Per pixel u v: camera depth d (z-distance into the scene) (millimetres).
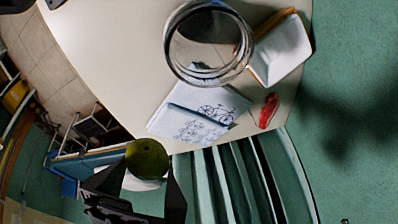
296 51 189
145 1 144
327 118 214
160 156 162
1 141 390
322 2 122
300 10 157
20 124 852
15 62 579
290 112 374
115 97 259
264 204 353
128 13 151
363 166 114
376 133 90
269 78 222
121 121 314
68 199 1240
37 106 1078
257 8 164
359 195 111
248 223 347
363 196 100
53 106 1160
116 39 176
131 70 223
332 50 153
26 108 988
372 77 86
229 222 321
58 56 790
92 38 163
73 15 124
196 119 318
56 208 1040
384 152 71
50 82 936
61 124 1404
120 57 200
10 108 611
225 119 344
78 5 116
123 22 159
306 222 261
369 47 75
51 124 1366
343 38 118
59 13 110
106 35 167
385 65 57
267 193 343
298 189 340
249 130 412
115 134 1700
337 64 153
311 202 273
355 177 131
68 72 935
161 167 161
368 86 98
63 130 1498
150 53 206
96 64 198
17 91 681
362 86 110
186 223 333
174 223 115
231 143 447
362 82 108
